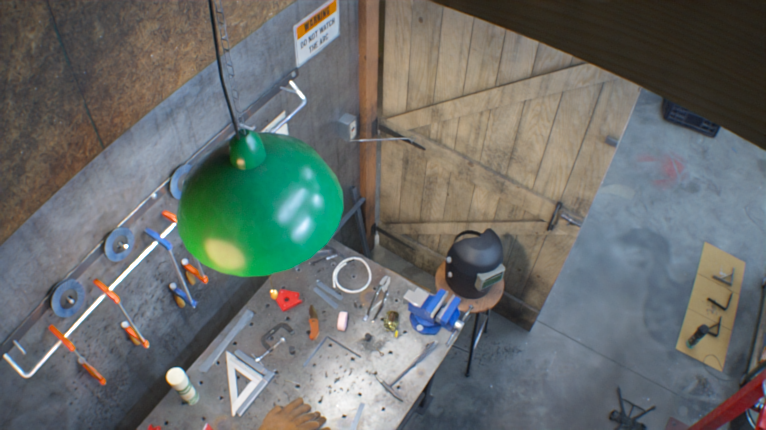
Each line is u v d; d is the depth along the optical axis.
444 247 3.123
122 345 1.834
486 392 2.967
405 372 2.081
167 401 2.001
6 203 1.187
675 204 3.771
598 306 3.281
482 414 2.891
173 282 1.951
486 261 2.367
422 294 2.171
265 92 1.924
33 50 1.075
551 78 1.969
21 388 1.454
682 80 0.293
